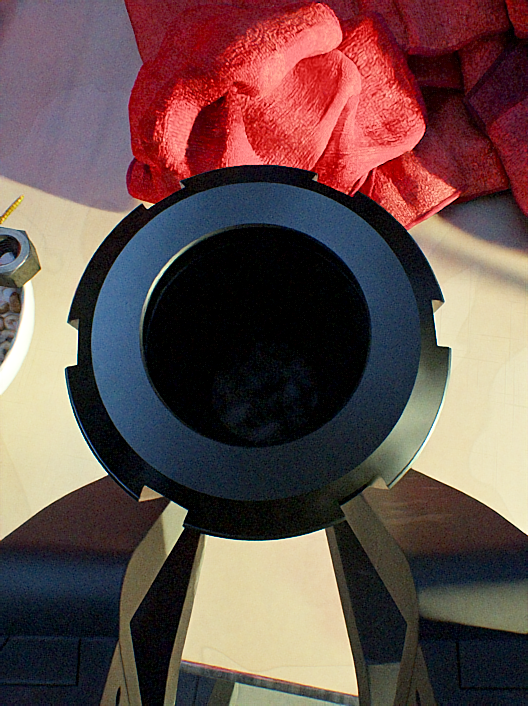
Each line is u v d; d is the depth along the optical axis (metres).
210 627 0.306
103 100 0.427
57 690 0.061
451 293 0.363
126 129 0.417
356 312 0.077
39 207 0.398
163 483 0.060
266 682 0.295
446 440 0.333
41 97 0.430
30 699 0.060
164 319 0.079
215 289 0.086
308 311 0.092
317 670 0.297
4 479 0.337
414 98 0.339
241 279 0.087
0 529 0.328
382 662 0.093
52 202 0.399
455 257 0.371
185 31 0.343
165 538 0.086
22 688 0.061
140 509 0.084
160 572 0.107
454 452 0.330
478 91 0.345
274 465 0.060
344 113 0.331
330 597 0.308
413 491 0.091
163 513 0.084
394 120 0.345
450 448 0.331
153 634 0.097
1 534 0.327
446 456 0.330
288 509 0.059
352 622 0.101
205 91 0.284
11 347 0.298
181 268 0.071
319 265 0.077
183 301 0.082
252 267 0.084
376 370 0.062
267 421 0.110
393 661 0.093
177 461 0.060
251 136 0.313
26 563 0.068
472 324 0.355
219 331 0.100
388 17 0.330
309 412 0.110
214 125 0.296
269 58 0.285
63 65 0.440
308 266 0.080
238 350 0.114
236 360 0.114
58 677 0.062
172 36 0.345
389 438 0.060
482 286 0.363
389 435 0.060
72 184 0.403
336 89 0.323
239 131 0.288
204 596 0.311
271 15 0.301
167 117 0.287
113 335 0.064
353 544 0.112
